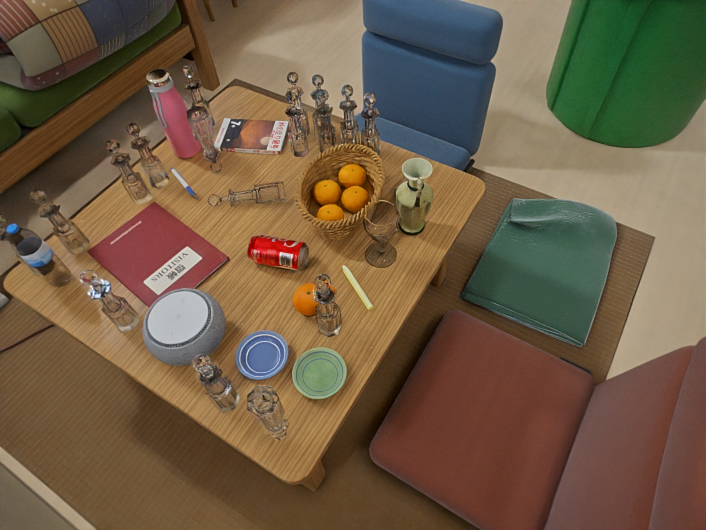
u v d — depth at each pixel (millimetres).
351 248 1083
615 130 1720
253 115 1350
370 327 972
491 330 1286
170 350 868
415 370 1243
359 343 953
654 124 1674
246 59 2172
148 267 1058
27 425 1277
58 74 1373
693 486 697
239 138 1279
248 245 1030
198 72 1999
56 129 1542
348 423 1251
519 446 1114
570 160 1753
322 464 1198
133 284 1034
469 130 1630
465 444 1121
